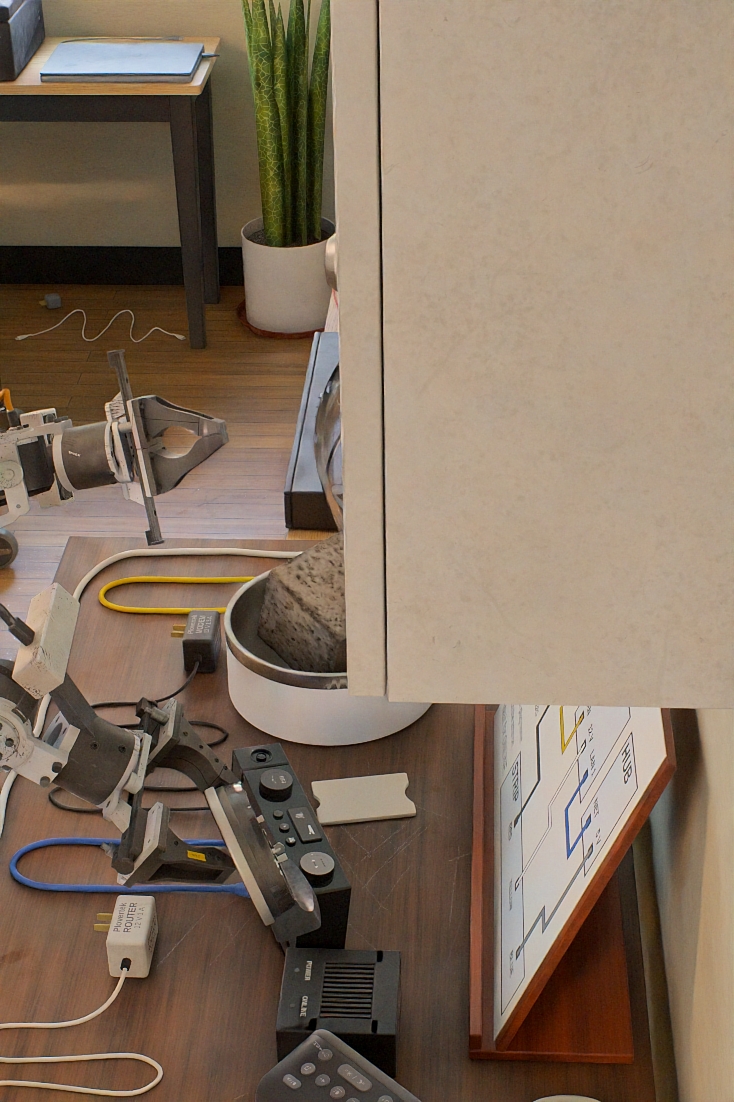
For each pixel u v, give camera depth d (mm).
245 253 4285
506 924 1522
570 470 820
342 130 748
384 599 864
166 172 4440
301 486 2577
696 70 726
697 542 835
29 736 1278
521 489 826
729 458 812
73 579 2046
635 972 1521
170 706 1388
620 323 783
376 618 868
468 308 783
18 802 1720
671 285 772
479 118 741
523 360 794
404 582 855
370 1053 1412
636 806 1319
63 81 3944
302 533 2591
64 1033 1474
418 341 792
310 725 1770
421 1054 1450
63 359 4240
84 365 4212
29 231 4538
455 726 1808
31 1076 1437
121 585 2034
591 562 844
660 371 793
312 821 1540
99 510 3657
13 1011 1495
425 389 804
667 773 1290
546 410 806
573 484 824
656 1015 1620
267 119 4110
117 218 4507
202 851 1310
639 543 837
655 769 1305
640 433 809
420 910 1588
